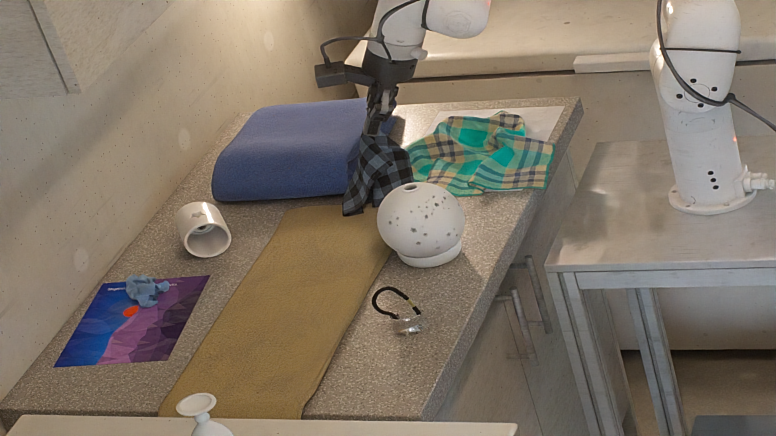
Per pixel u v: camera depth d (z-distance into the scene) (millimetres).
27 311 2611
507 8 3551
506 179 2817
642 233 2668
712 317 3641
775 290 3555
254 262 2746
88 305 2730
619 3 3463
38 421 2365
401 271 2634
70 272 2722
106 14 2193
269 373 2445
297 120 3048
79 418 2352
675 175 2697
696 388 3654
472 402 2610
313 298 2599
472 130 2953
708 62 2461
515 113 3021
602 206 2763
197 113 3113
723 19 2427
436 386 2361
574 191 3127
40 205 2653
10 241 2578
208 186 3008
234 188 2910
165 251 2835
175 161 3035
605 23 3392
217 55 3189
